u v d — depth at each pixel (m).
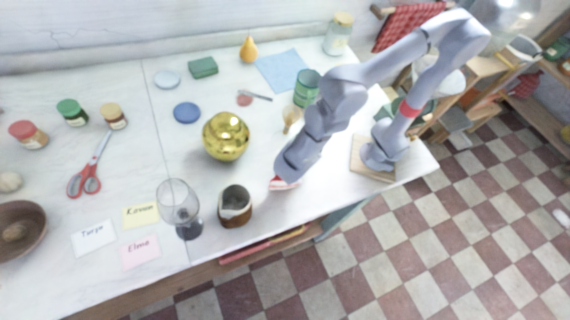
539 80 2.304
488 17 1.269
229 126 0.673
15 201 0.588
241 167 0.774
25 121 0.665
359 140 0.882
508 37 1.299
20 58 0.776
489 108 1.997
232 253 1.259
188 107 0.836
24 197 0.635
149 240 0.630
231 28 0.991
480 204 1.893
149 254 0.615
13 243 0.580
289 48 1.092
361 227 1.652
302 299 1.389
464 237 1.735
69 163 0.695
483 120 2.122
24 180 0.655
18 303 0.534
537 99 2.459
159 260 0.614
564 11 1.974
